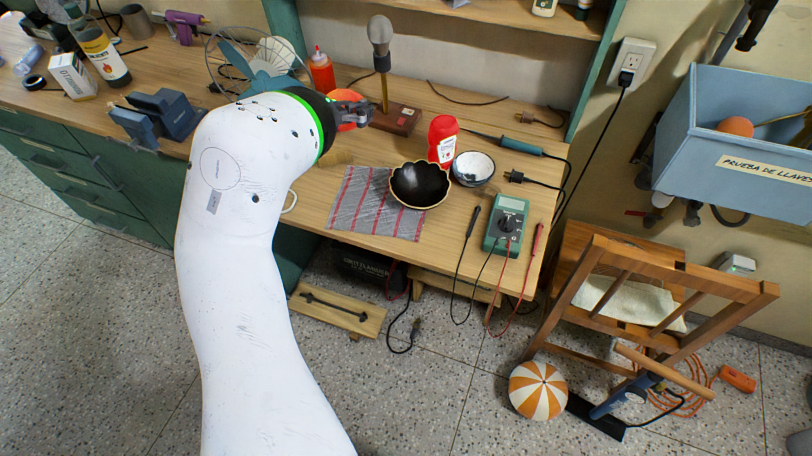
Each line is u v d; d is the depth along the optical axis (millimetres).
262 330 391
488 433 1538
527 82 1161
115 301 1886
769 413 1544
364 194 1042
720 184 883
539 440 1520
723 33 889
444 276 1623
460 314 1797
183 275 446
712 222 1314
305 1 1216
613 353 1683
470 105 1211
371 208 1017
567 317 1256
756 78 898
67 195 1726
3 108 1385
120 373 1705
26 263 2014
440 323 1777
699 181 896
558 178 1050
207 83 1309
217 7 1364
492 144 1123
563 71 1099
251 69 921
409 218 997
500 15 953
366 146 1134
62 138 1401
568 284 1122
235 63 930
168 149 1154
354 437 1546
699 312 1679
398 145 1132
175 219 1604
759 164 818
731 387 1598
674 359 1221
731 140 795
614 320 1222
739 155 819
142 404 1636
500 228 931
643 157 1224
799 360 1644
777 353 1662
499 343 1721
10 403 1654
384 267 1726
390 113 1171
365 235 976
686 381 1083
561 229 1593
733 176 858
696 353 1673
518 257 929
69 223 2138
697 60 973
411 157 1106
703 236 1371
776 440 1494
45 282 1952
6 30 1519
